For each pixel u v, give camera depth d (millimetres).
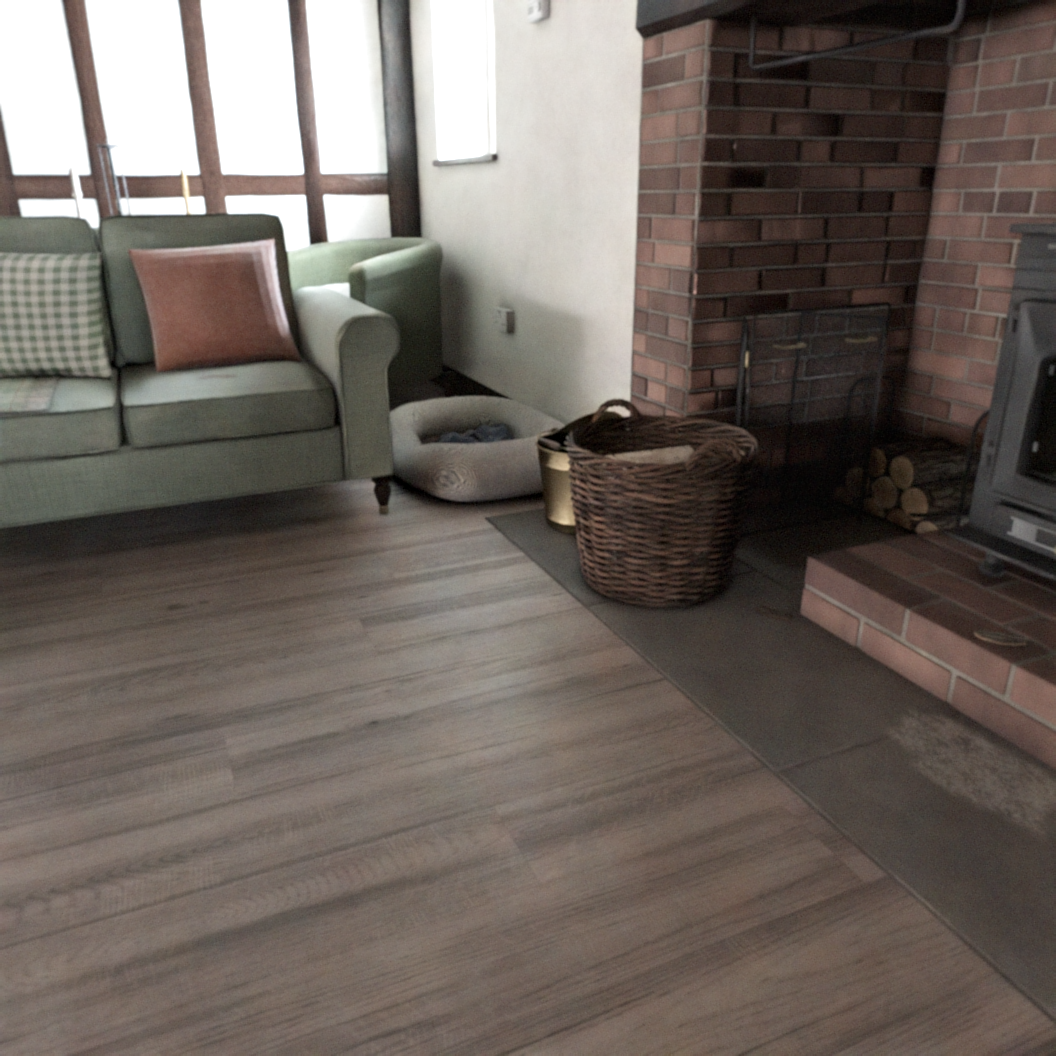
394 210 4379
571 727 1632
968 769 1495
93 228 2806
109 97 3750
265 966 1131
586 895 1241
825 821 1382
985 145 2407
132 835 1366
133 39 3717
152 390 2388
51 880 1277
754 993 1087
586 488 2063
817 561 1978
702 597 2109
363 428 2547
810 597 2012
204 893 1251
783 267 2469
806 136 2359
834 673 1797
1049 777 1473
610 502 2000
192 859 1315
